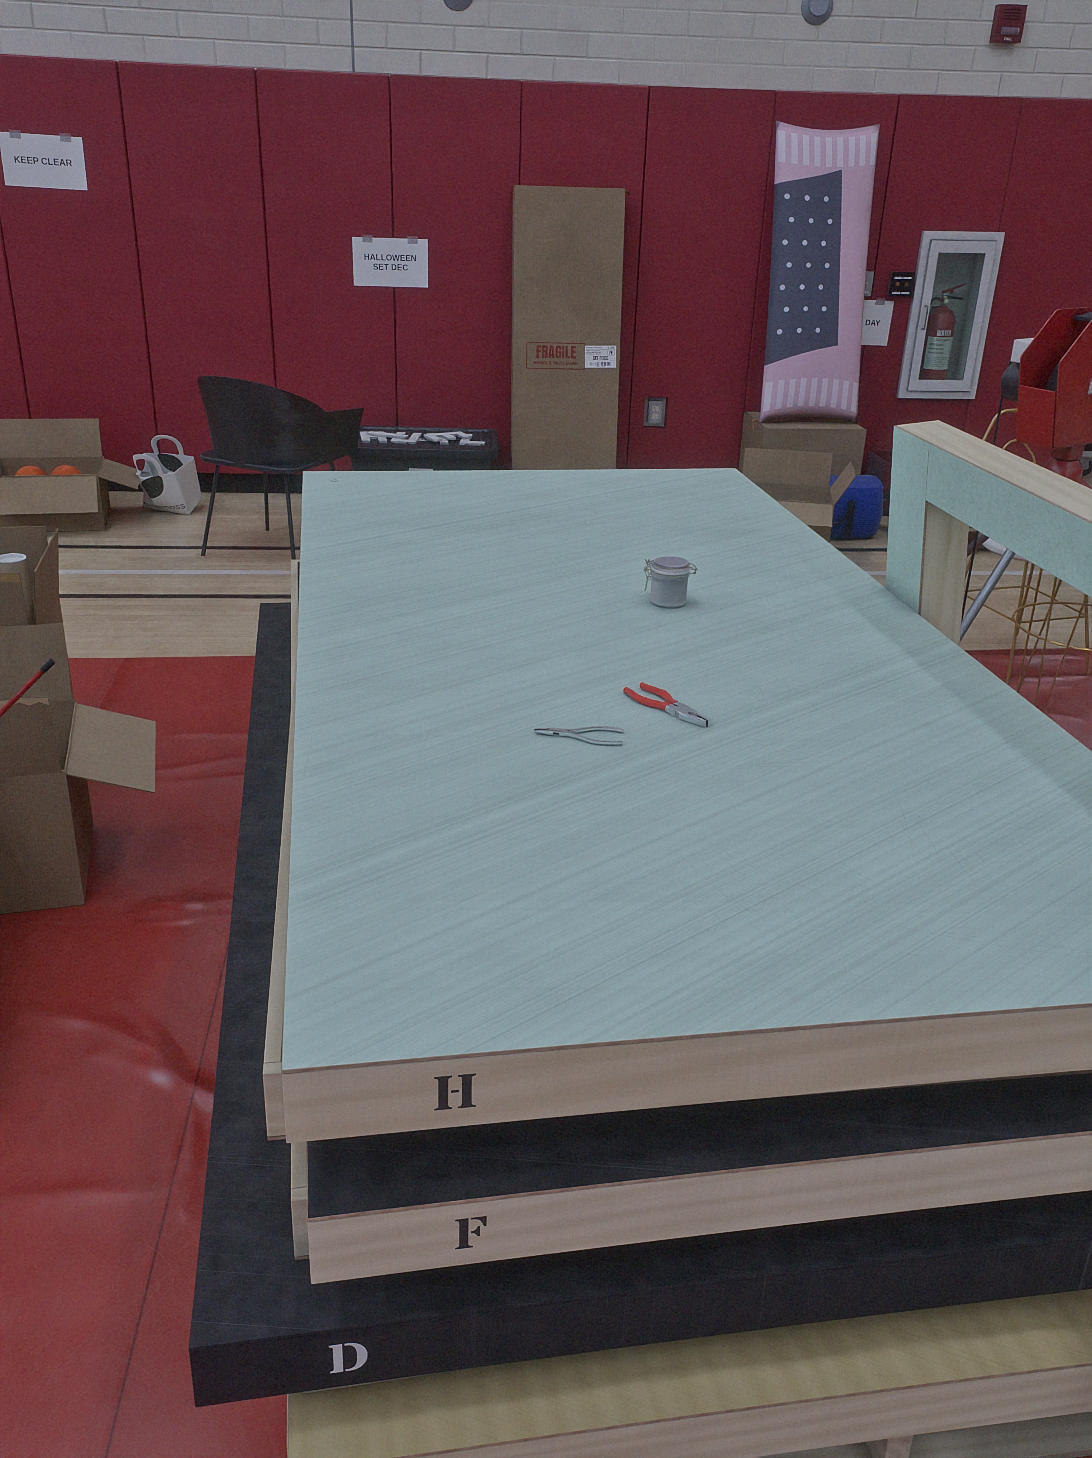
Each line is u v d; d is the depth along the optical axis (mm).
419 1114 1284
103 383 6173
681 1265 1502
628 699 2079
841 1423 1591
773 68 5924
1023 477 2118
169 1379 1901
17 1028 2615
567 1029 1301
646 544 2890
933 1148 1430
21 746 2816
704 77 5911
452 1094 1280
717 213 6111
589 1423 1521
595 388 6163
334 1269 1343
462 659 2215
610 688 2119
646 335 6322
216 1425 1837
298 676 2121
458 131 5852
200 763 3723
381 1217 1324
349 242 6007
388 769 1821
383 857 1599
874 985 1388
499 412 6413
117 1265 2084
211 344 6143
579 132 5902
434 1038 1282
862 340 6437
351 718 1976
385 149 5854
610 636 2343
